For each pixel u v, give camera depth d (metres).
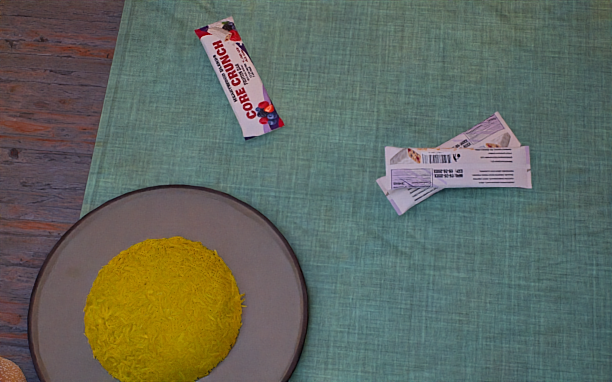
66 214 1.137
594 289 1.079
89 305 1.059
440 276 1.091
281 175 1.145
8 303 1.097
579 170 1.134
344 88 1.187
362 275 1.095
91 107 1.190
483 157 1.117
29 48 1.225
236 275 1.089
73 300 1.085
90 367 1.055
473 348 1.058
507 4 1.224
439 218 1.118
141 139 1.170
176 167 1.154
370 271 1.096
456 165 1.111
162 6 1.241
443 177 1.109
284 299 1.077
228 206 1.122
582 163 1.138
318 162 1.150
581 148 1.145
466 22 1.216
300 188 1.138
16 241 1.126
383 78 1.190
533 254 1.097
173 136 1.170
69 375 1.052
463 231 1.111
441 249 1.103
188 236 1.109
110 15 1.240
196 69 1.204
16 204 1.144
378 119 1.169
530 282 1.085
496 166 1.118
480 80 1.184
